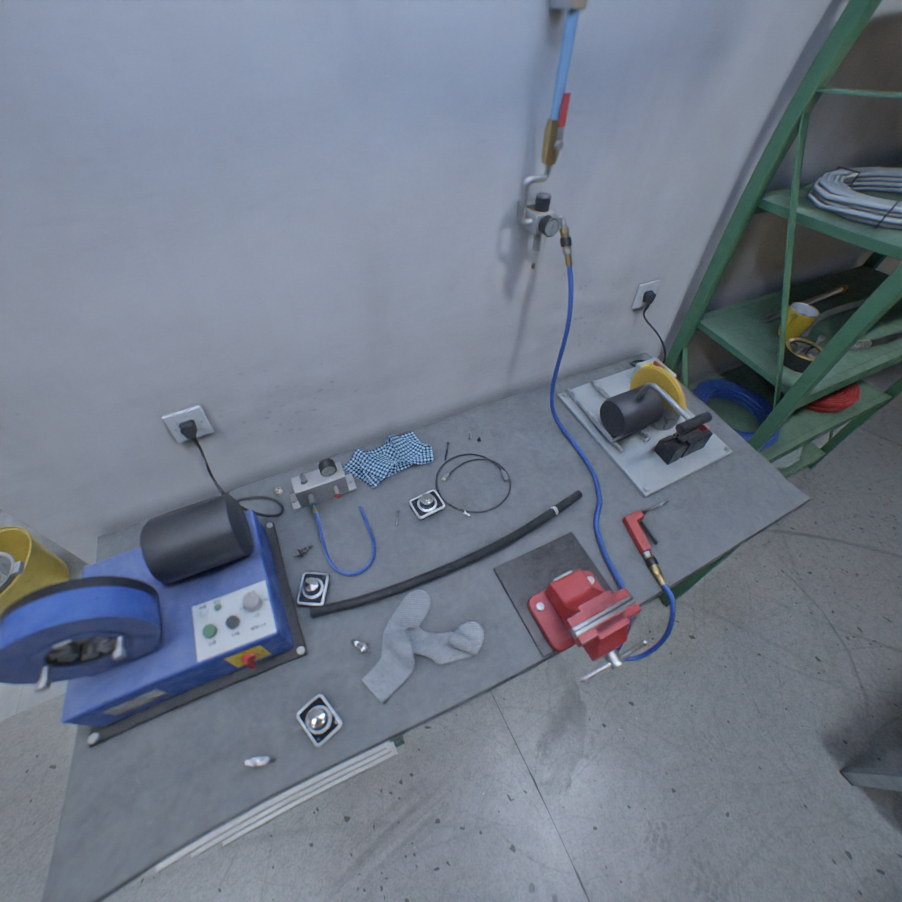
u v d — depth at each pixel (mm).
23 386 727
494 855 1229
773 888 1202
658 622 1696
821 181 1078
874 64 1048
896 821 1305
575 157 878
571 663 1601
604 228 1055
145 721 759
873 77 1076
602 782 1345
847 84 1054
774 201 1094
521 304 1126
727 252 1209
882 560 1863
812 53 943
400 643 851
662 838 1255
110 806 687
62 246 615
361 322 960
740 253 1375
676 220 1138
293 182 695
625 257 1160
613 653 791
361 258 851
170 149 591
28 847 1260
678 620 1698
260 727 762
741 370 1904
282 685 812
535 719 1474
